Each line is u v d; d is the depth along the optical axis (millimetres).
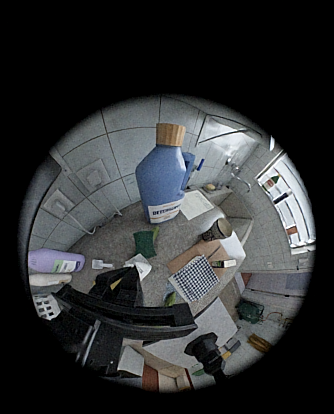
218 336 183
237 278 1191
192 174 275
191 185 416
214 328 203
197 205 365
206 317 223
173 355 140
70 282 182
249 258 765
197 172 318
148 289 242
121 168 151
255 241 607
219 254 303
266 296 516
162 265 271
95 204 198
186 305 50
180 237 306
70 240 205
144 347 151
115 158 111
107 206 246
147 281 250
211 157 224
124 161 135
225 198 716
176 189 160
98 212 236
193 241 308
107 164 113
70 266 151
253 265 714
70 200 107
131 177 203
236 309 984
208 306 245
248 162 241
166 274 264
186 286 244
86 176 90
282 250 261
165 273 264
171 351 152
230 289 1115
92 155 64
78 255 198
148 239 225
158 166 96
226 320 216
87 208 183
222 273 281
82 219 197
